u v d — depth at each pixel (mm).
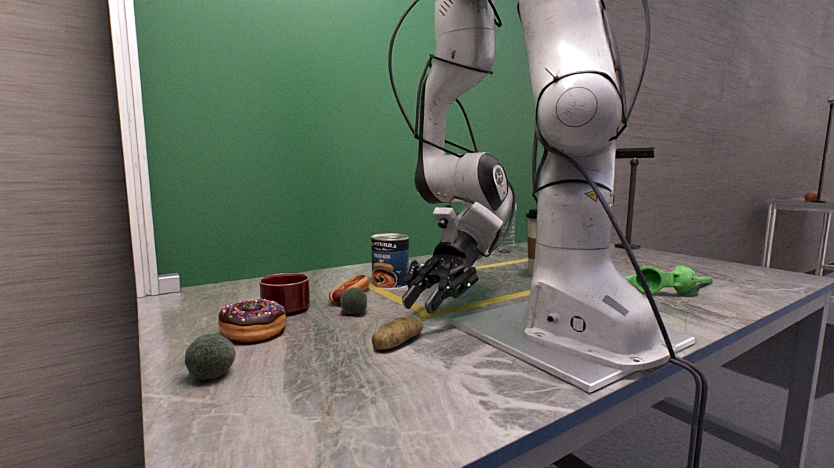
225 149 969
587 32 575
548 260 643
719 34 2344
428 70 1246
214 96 943
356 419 455
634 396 567
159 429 436
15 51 841
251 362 587
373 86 1154
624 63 1913
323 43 1063
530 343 627
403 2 1172
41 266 904
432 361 593
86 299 954
